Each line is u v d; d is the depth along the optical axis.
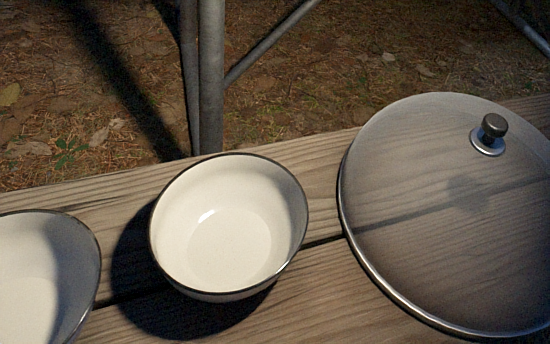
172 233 0.458
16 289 0.405
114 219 0.474
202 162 0.489
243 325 0.417
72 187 0.494
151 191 0.507
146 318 0.408
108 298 0.417
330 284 0.461
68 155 1.002
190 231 0.474
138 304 0.416
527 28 1.768
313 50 1.466
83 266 0.415
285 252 0.463
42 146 1.006
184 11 1.248
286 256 0.457
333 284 0.462
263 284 0.406
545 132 0.708
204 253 0.460
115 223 0.471
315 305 0.443
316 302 0.445
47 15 1.362
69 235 0.422
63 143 1.023
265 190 0.513
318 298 0.448
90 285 0.402
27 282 0.411
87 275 0.409
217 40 0.763
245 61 1.110
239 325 0.417
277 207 0.503
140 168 0.528
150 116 1.130
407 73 1.459
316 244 0.505
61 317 0.394
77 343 0.384
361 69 1.435
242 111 1.197
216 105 0.817
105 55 1.274
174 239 0.456
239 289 0.432
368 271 0.475
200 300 0.399
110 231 0.464
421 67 1.497
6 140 1.003
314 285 0.458
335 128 1.210
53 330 0.386
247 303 0.433
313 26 1.578
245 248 0.472
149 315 0.410
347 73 1.406
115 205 0.487
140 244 0.459
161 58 1.303
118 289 0.422
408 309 0.451
